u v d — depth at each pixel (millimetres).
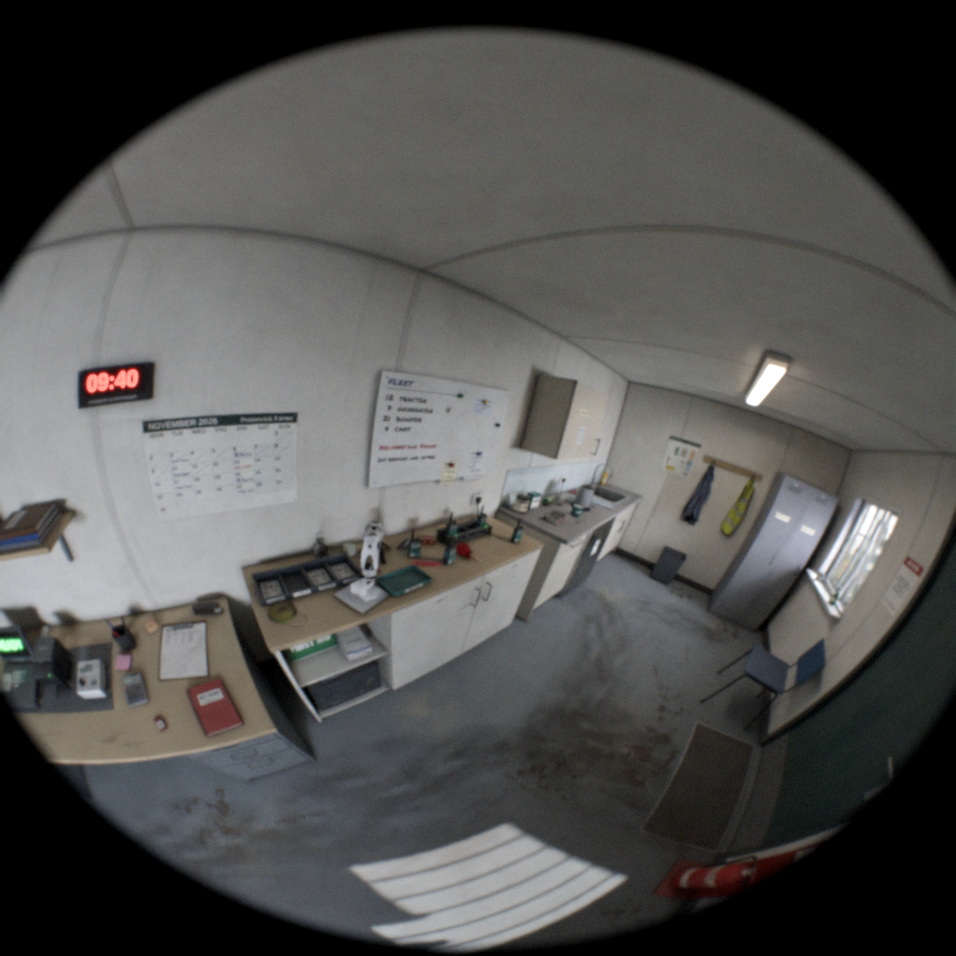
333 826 413
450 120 149
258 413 856
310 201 394
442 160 284
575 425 1892
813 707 560
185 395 630
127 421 493
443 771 878
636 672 1652
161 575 711
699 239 374
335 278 798
